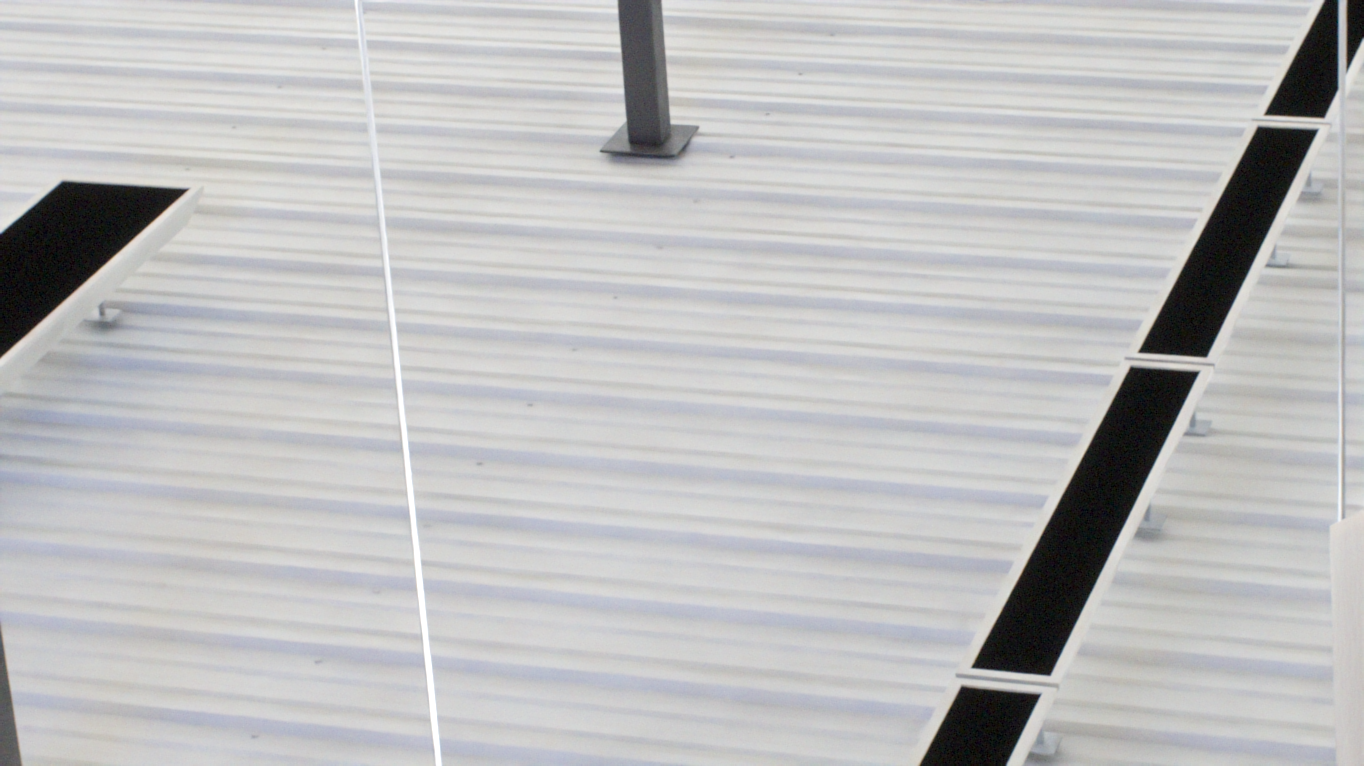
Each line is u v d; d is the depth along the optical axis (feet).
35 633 23.334
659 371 26.077
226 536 24.265
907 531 23.705
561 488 24.602
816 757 21.381
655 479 24.626
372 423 25.609
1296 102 27.461
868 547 23.454
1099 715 21.481
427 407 25.773
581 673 22.334
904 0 32.306
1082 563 21.507
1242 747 21.155
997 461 24.527
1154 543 23.397
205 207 29.125
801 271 27.416
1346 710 0.432
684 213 28.512
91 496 24.955
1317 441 24.469
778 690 21.975
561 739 21.780
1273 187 26.108
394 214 28.692
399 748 21.812
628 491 24.490
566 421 25.461
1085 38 31.082
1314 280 26.568
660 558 23.608
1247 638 22.239
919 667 22.237
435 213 28.837
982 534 23.652
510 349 26.505
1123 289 26.733
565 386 25.802
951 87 30.375
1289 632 22.311
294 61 31.983
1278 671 21.885
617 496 24.448
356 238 28.485
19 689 22.582
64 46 32.693
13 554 24.293
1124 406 23.250
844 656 22.410
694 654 22.552
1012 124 29.641
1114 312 26.268
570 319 26.886
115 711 22.366
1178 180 28.438
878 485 24.244
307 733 21.996
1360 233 27.258
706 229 28.205
